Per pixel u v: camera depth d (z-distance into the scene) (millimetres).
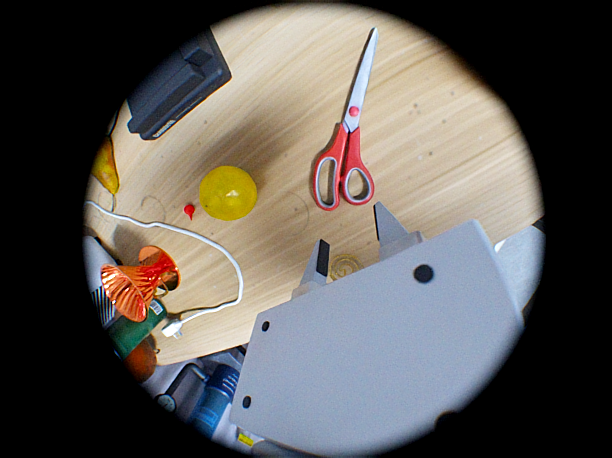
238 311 370
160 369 561
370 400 52
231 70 225
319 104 226
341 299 83
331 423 55
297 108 231
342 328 75
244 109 241
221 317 385
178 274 359
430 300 55
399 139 226
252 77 225
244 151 260
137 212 329
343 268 299
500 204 229
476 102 195
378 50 195
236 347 774
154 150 280
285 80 222
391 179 244
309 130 239
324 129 235
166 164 285
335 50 202
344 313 78
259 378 96
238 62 220
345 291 84
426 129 217
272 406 78
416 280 62
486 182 224
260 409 82
